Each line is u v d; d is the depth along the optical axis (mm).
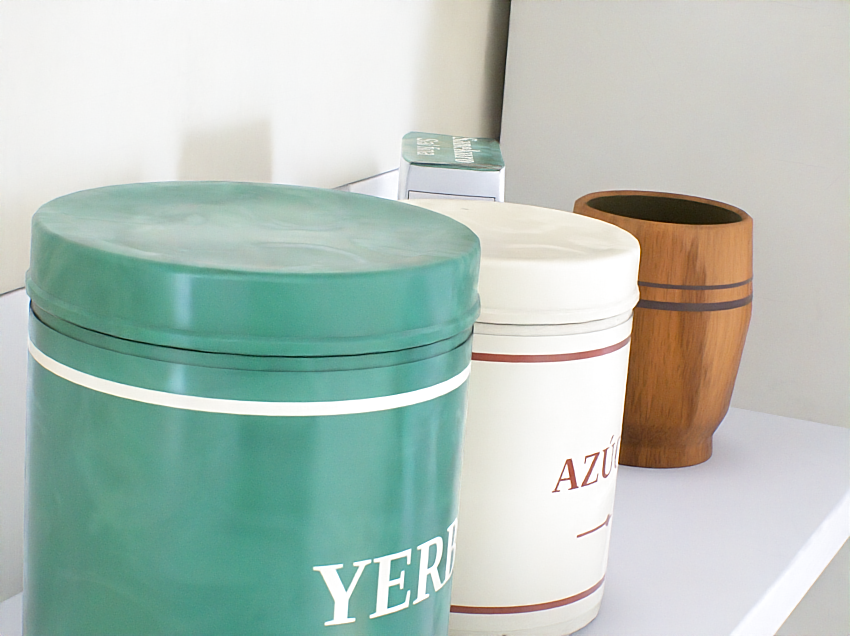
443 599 501
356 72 829
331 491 461
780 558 717
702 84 910
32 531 490
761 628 682
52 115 635
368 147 851
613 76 926
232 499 457
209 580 461
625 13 918
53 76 632
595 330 610
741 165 910
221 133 736
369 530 469
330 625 470
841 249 899
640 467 807
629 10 917
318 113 804
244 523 458
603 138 933
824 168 895
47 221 480
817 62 887
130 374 455
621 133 929
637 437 803
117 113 670
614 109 928
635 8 916
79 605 475
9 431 642
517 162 952
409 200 669
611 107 929
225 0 722
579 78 932
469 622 617
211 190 534
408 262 466
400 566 478
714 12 902
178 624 464
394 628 482
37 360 479
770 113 900
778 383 921
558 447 611
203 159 727
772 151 903
